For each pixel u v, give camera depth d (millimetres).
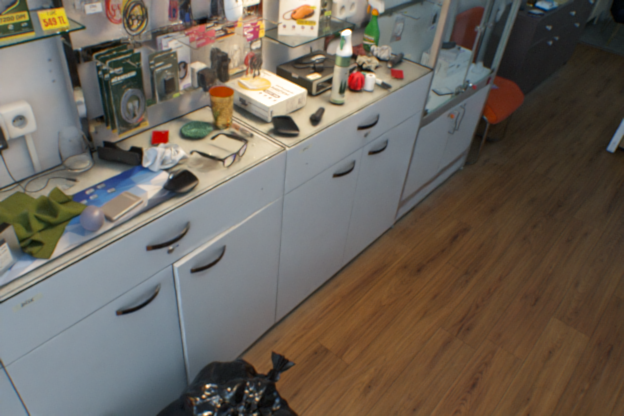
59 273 1204
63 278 1221
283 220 1907
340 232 2379
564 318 2521
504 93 3366
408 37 2773
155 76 1474
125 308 1451
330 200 2134
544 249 2915
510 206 3210
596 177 3561
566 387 2213
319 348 2263
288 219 1933
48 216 1303
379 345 2302
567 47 4787
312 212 2060
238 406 1680
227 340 2003
